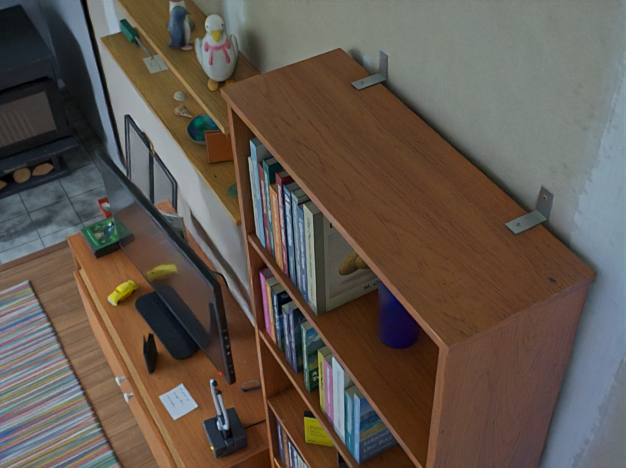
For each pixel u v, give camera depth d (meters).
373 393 1.413
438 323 1.079
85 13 3.613
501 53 1.167
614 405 1.235
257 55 1.994
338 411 1.639
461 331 1.069
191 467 2.391
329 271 1.477
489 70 1.206
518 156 1.219
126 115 3.556
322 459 1.968
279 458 2.278
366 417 1.555
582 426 1.332
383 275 1.146
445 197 1.253
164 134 3.140
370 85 1.467
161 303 2.825
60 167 4.228
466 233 1.197
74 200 4.089
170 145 3.120
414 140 1.355
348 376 1.539
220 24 1.853
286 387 2.109
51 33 4.445
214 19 1.849
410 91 1.424
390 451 1.672
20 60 3.688
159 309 2.806
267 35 1.894
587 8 0.993
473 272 1.142
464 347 1.070
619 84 0.991
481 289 1.119
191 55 2.080
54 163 4.175
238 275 2.932
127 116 3.553
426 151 1.333
